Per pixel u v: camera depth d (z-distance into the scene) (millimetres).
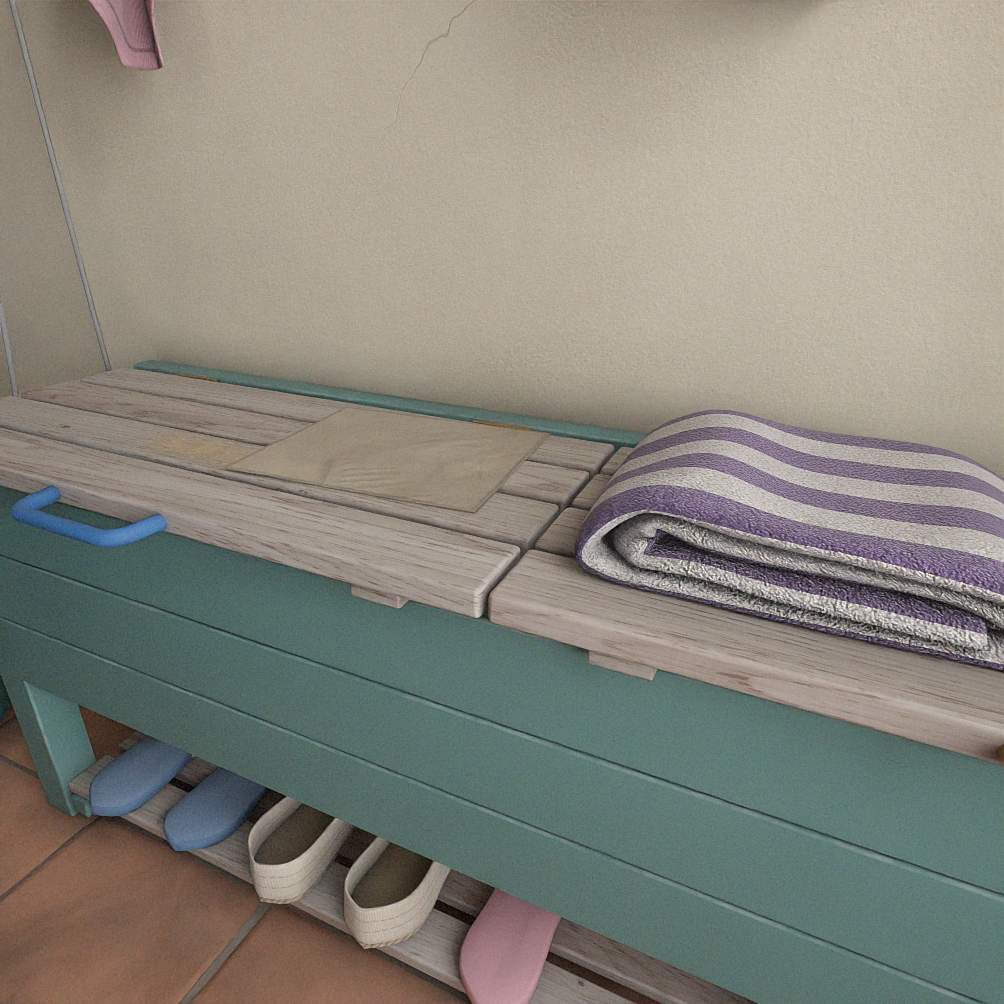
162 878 738
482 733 453
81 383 750
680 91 510
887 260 496
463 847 508
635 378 607
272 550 439
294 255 710
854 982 400
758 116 496
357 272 686
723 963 439
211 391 726
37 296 905
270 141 671
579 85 537
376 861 686
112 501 492
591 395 631
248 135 679
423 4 563
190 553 512
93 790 763
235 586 505
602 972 611
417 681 460
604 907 467
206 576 515
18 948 670
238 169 699
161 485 505
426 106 594
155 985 641
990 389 499
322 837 674
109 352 887
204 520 458
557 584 386
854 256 503
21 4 735
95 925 691
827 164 489
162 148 729
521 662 415
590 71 530
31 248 875
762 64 483
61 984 640
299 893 657
